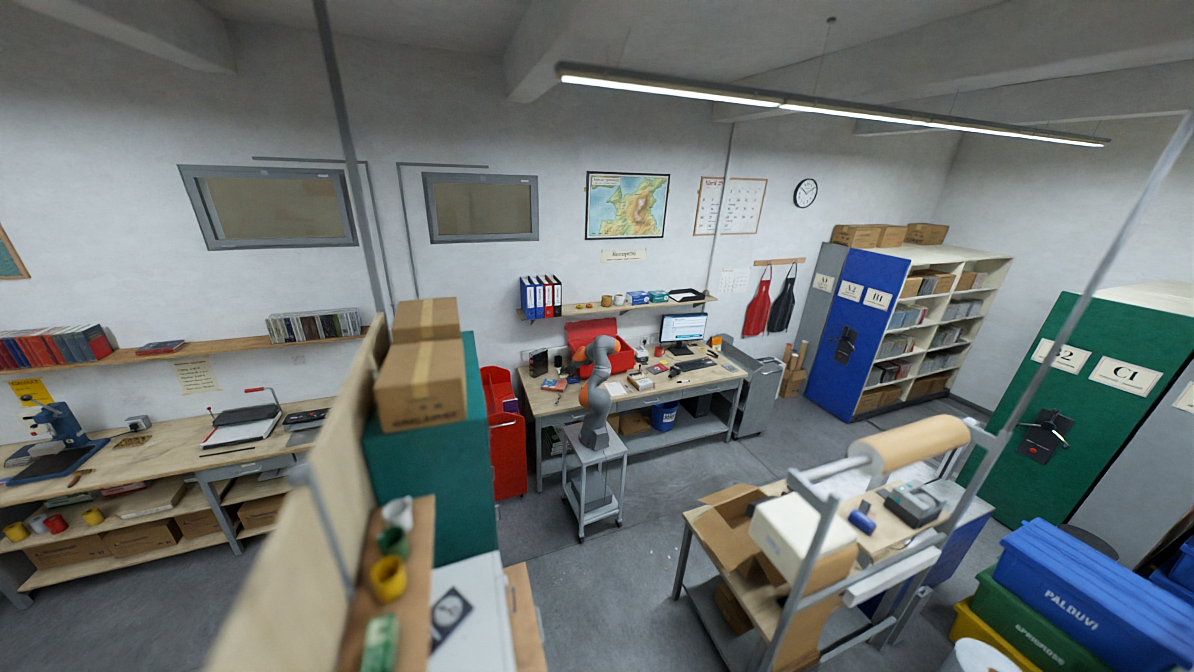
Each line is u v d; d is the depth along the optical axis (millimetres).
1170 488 2352
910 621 2216
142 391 2613
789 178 3905
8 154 2002
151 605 2355
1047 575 1869
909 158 4419
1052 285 4030
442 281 3052
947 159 4662
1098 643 1756
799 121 3684
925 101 3349
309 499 893
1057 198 3935
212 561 2625
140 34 1518
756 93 1754
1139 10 1270
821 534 1320
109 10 1356
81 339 2244
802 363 4847
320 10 1455
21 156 2020
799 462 3746
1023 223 4188
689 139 3346
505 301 3310
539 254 3257
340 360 3004
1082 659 1787
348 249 2730
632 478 3473
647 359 3781
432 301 1981
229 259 2506
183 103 2159
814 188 4044
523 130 2842
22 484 2157
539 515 3067
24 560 2344
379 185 2649
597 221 3319
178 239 2376
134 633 2215
